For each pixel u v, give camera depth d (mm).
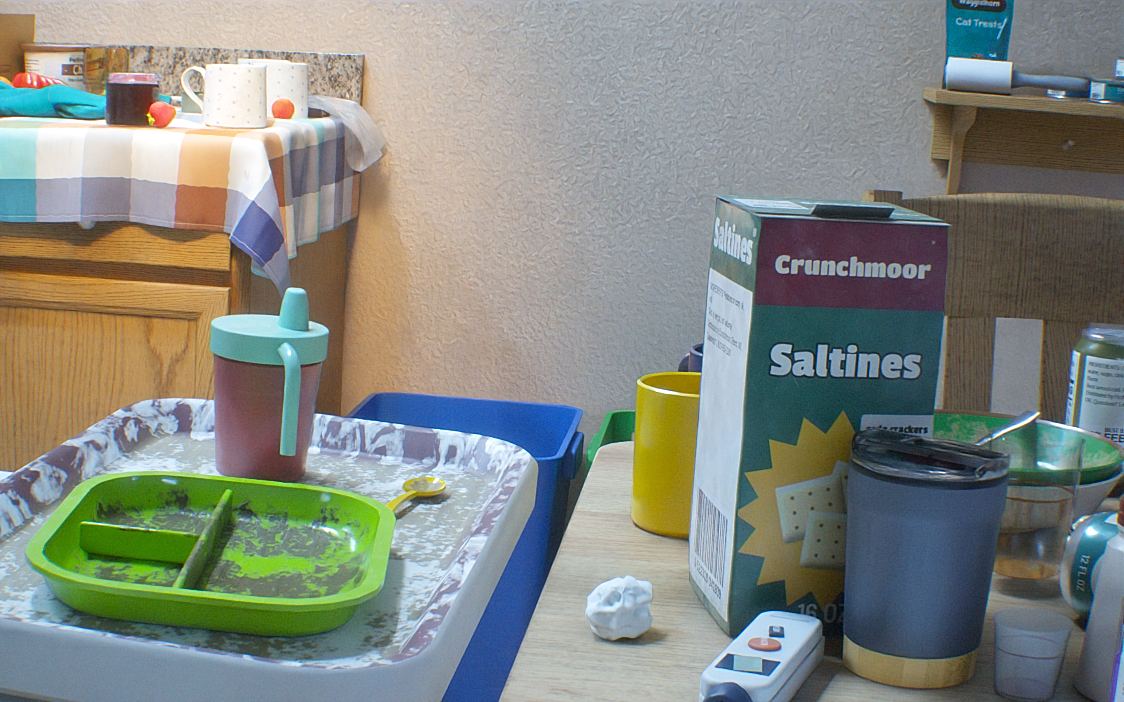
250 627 891
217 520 1021
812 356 986
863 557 942
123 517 1059
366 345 3102
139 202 2444
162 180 2426
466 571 978
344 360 3110
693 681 936
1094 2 2883
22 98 2591
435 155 3039
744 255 996
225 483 1089
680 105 2983
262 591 959
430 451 1286
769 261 974
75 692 817
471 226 3051
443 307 3077
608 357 3061
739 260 1005
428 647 855
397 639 916
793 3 2937
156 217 2438
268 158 2448
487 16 2993
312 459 1258
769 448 992
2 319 2512
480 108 3018
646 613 999
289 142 2550
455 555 1063
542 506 2685
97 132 2434
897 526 924
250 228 2373
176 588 883
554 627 1011
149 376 2501
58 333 2506
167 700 812
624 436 3026
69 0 3063
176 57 3037
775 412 989
